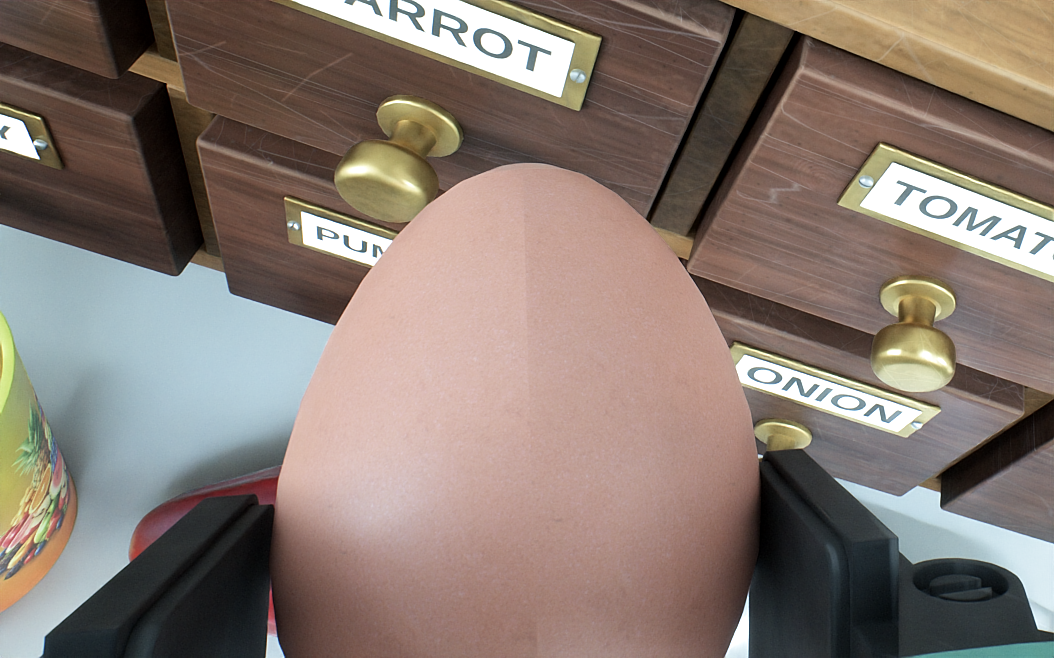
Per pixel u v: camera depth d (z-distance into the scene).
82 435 0.342
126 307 0.373
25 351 0.352
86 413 0.347
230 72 0.221
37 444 0.271
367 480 0.094
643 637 0.095
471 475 0.093
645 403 0.102
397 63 0.210
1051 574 0.450
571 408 0.098
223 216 0.274
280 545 0.099
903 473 0.338
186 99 0.253
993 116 0.205
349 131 0.232
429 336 0.101
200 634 0.086
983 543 0.447
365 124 0.229
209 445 0.355
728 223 0.237
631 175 0.228
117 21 0.221
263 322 0.389
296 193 0.258
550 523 0.092
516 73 0.203
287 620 0.096
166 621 0.078
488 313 0.102
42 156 0.261
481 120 0.221
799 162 0.214
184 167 0.284
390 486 0.093
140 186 0.268
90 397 0.350
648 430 0.101
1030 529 0.360
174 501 0.314
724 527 0.105
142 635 0.076
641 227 0.123
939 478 0.370
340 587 0.091
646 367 0.105
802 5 0.187
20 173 0.273
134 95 0.248
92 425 0.345
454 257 0.108
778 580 0.111
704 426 0.107
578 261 0.110
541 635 0.090
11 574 0.290
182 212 0.294
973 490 0.341
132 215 0.282
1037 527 0.357
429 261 0.108
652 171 0.225
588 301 0.106
